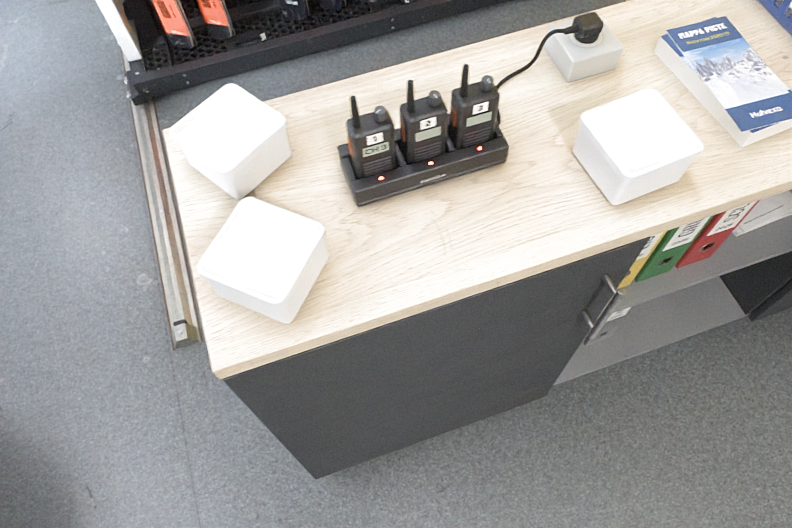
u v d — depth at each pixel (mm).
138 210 1897
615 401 1554
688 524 1409
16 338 1701
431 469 1490
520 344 1031
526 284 804
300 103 905
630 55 928
